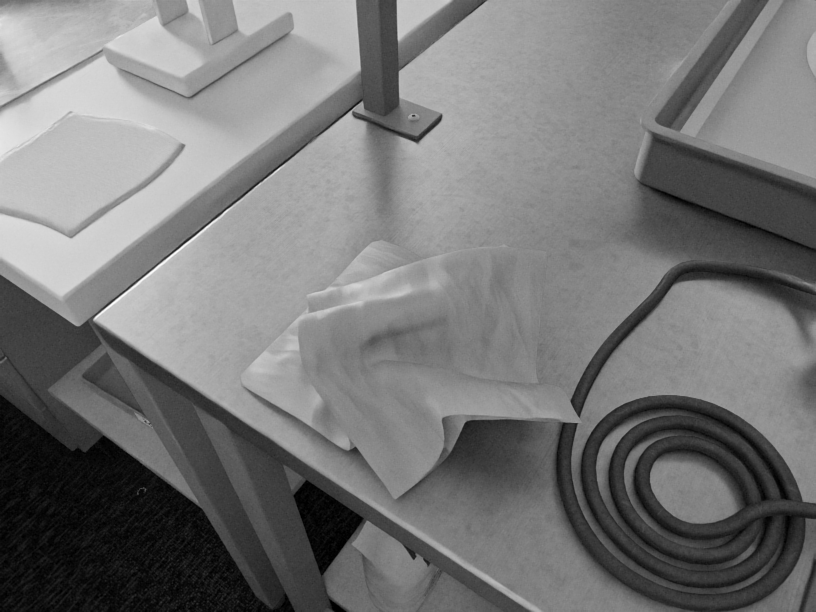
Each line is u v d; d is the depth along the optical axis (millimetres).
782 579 324
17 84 623
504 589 330
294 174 537
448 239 487
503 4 715
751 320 436
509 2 718
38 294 481
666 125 544
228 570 1221
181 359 422
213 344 429
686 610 322
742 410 393
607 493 361
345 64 642
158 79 608
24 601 1189
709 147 464
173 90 606
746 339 426
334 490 379
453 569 351
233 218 505
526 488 364
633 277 461
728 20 586
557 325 435
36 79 628
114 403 1086
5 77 631
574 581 332
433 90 611
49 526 1277
